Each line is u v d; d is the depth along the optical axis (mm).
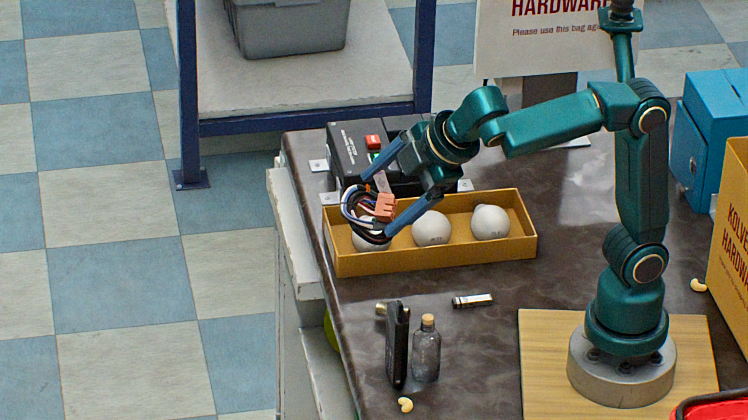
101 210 4455
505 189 3000
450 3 5254
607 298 2592
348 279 2874
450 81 4938
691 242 2971
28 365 4014
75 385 3969
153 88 4874
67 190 4514
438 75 4960
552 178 3096
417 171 2451
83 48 5018
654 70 5011
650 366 2640
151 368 4019
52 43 5034
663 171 2468
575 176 3103
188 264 4304
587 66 3067
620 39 2817
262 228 4418
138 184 4541
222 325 4138
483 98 2370
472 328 2791
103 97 4835
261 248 4358
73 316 4147
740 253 2734
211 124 4470
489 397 2673
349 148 3036
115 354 4051
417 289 2860
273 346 4088
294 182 3084
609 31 2838
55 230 4389
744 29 5194
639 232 2514
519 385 2695
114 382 3981
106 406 3921
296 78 4591
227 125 4480
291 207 3083
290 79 4586
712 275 2857
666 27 5188
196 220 4435
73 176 4560
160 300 4199
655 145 2437
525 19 2994
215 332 4119
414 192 3021
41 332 4101
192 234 4392
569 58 3052
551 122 2374
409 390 2680
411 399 2665
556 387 2670
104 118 4759
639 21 2825
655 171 2462
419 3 4394
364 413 2647
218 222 4431
